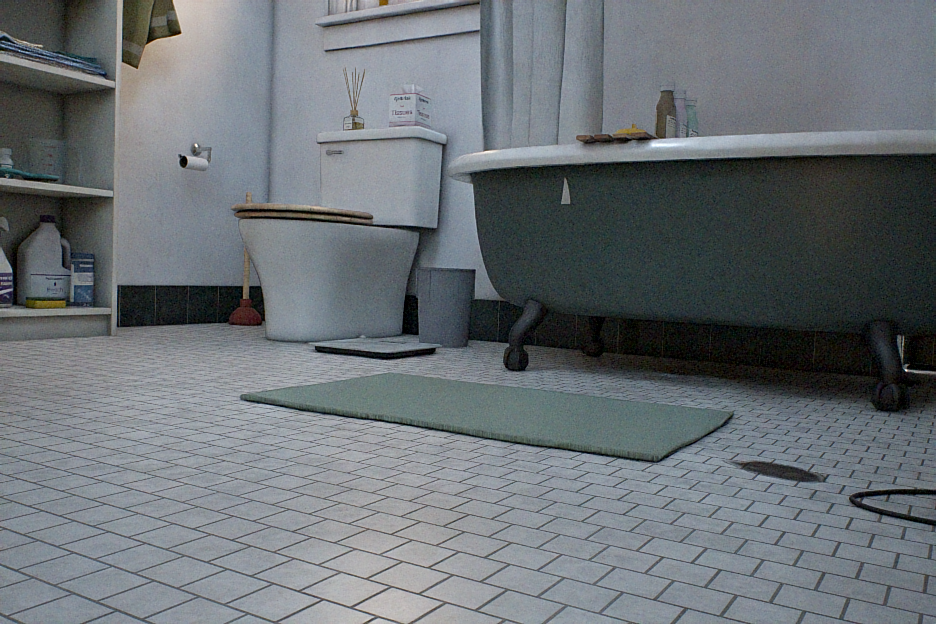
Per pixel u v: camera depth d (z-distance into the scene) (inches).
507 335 116.80
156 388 63.68
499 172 85.89
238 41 132.81
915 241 66.28
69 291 104.53
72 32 106.32
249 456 42.73
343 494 36.37
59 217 108.27
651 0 105.19
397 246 115.41
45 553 27.75
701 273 73.96
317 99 134.42
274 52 139.07
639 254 76.69
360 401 59.93
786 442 52.41
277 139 139.20
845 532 33.80
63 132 107.83
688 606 25.49
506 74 85.33
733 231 71.98
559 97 81.66
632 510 35.72
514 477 40.62
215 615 23.45
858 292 68.35
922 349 90.10
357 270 110.05
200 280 129.28
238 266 135.82
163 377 69.68
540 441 48.03
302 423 52.13
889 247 66.91
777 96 97.58
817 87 95.29
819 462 46.91
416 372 79.96
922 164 65.45
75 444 43.82
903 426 60.30
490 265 89.61
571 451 47.13
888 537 33.37
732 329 100.59
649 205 75.64
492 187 86.97
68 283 104.33
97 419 50.73
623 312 79.42
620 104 107.67
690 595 26.38
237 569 27.02
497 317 117.57
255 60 136.16
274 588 25.57
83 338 99.33
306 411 56.42
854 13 93.10
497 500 36.42
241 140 134.66
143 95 118.40
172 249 124.38
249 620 23.22
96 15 103.69
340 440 47.54
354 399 60.80
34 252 100.63
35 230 102.71
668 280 75.68
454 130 120.96
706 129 101.99
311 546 29.51
